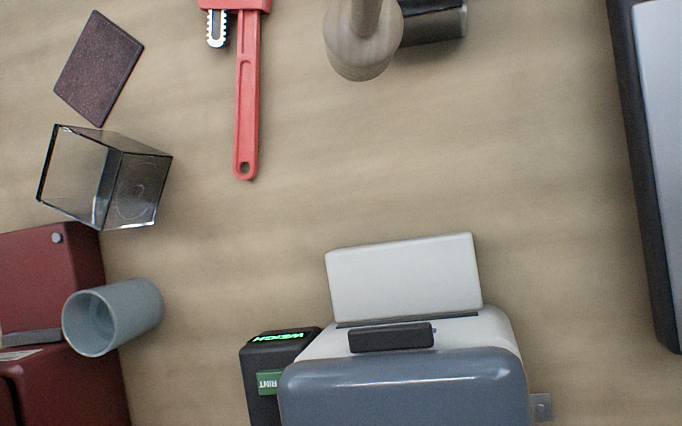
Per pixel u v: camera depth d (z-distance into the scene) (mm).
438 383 304
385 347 337
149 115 507
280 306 481
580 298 407
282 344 423
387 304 423
